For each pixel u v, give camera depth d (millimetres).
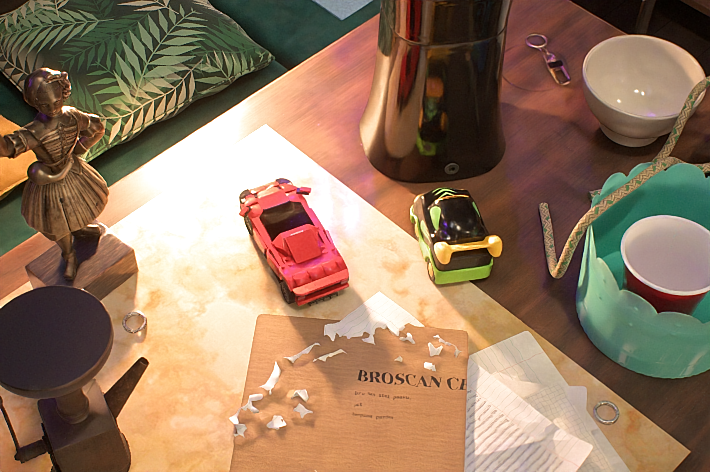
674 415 1063
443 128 1195
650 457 1030
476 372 1084
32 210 1020
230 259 1170
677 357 1050
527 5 1447
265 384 1068
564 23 1425
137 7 1713
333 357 1089
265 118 1309
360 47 1390
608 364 1098
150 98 1643
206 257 1172
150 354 1094
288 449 1023
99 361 848
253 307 1132
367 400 1057
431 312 1131
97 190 1039
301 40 1829
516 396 1067
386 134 1219
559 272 1103
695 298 1018
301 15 1869
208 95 1718
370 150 1259
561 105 1330
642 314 1012
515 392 1071
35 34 1683
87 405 937
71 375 837
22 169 1573
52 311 876
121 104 1619
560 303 1144
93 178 1038
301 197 1188
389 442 1029
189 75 1672
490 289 1155
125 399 960
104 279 1117
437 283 1141
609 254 1183
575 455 1016
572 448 1023
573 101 1334
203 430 1041
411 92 1157
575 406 1058
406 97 1165
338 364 1083
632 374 1091
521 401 1063
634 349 1062
